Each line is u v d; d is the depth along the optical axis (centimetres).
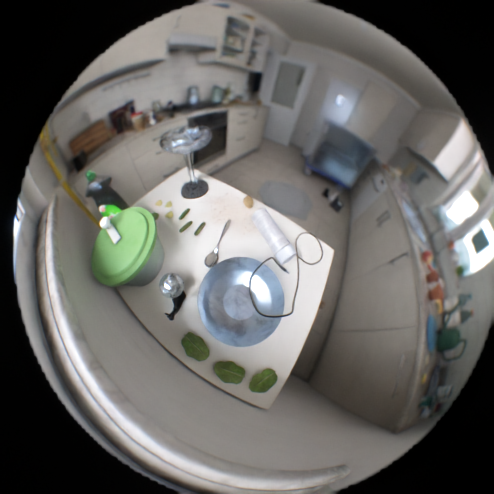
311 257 48.4
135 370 12.8
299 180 207.3
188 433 7.7
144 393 9.9
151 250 26.4
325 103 152.9
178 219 45.2
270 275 36.1
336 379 57.2
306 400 41.2
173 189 51.8
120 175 61.1
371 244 103.4
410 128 81.6
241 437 11.1
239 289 37.9
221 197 53.8
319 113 174.1
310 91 175.6
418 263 44.1
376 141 180.3
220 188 56.3
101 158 39.6
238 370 27.7
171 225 43.6
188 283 36.2
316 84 156.1
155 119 58.8
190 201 50.1
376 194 124.3
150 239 26.6
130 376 10.7
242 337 29.2
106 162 45.6
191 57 51.8
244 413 19.3
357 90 102.4
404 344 33.1
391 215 86.5
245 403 24.1
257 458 6.6
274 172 203.5
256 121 163.0
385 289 65.3
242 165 197.5
